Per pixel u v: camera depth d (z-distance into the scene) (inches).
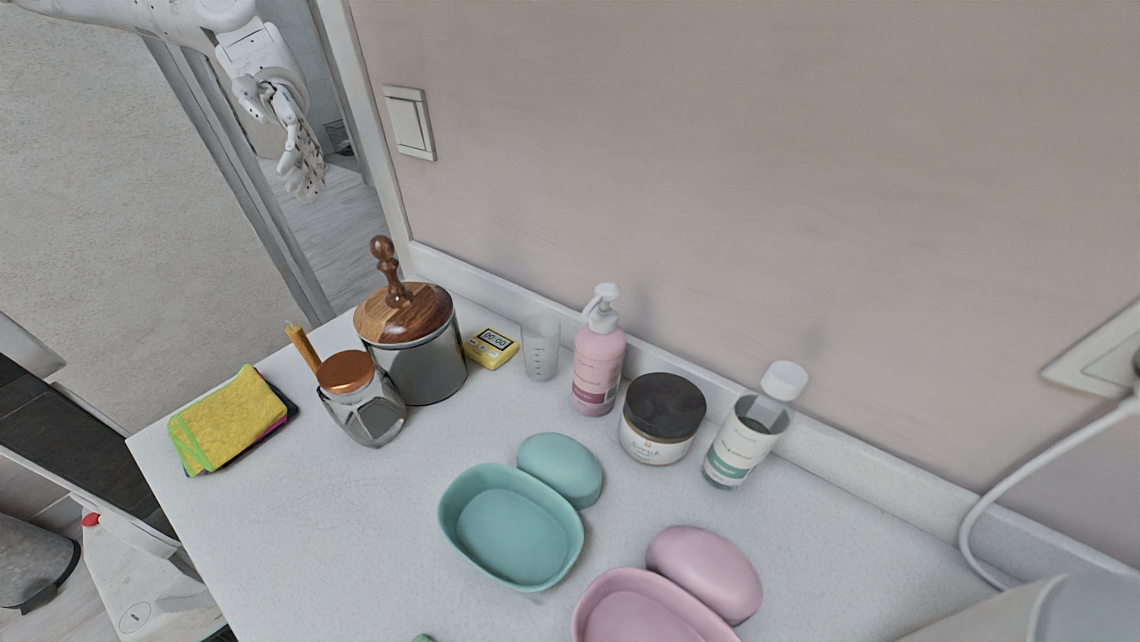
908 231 10.61
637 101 13.01
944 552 14.23
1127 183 7.83
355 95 21.29
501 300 23.53
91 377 45.00
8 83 31.34
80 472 26.51
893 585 13.59
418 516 16.12
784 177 11.71
